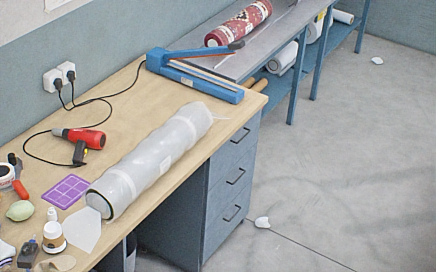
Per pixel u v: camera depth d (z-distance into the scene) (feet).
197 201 10.073
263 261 11.457
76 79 9.893
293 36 12.985
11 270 7.179
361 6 18.680
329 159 13.979
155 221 10.949
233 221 11.464
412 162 14.085
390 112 15.645
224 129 9.616
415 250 11.923
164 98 10.188
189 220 10.421
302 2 13.858
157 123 9.628
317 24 15.703
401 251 11.879
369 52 18.062
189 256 10.906
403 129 15.092
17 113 9.008
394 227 12.385
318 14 13.633
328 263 11.520
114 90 10.281
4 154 8.808
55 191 8.261
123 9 10.288
